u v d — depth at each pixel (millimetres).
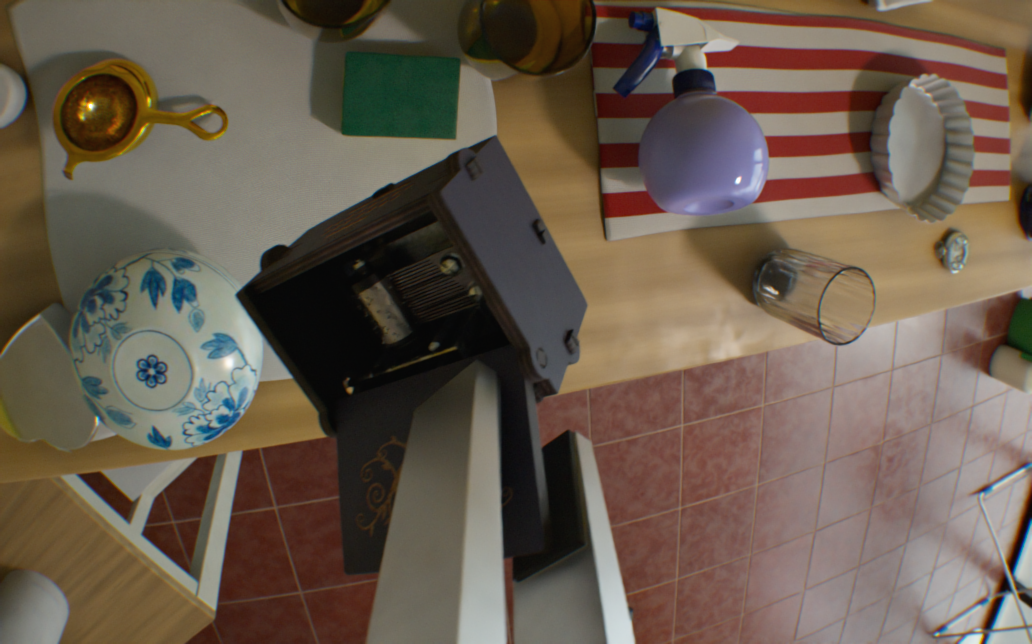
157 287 368
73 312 434
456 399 138
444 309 179
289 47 433
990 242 685
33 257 415
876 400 1923
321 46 440
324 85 449
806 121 563
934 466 2126
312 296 177
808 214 590
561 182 518
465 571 98
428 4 453
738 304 594
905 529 2174
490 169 152
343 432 168
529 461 139
